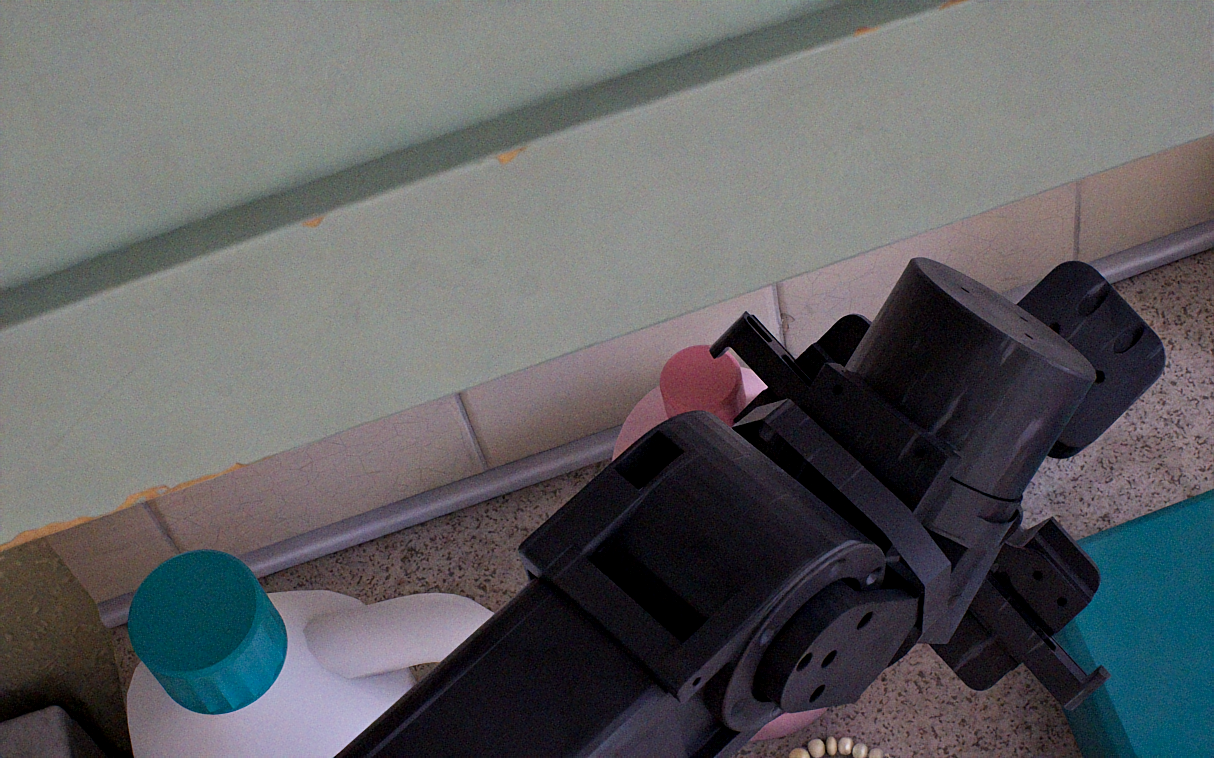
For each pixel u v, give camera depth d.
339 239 0.339
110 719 1.094
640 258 0.367
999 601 0.682
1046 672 0.679
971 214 0.385
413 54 0.322
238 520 0.965
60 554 0.946
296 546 0.987
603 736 0.500
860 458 0.561
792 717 0.891
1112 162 0.384
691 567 0.518
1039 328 0.592
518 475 0.989
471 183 0.338
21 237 0.328
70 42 0.298
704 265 0.374
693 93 0.336
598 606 0.513
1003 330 0.555
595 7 0.325
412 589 0.979
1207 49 0.365
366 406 0.378
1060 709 0.894
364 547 0.995
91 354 0.344
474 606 0.763
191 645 0.698
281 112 0.323
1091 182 0.945
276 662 0.721
